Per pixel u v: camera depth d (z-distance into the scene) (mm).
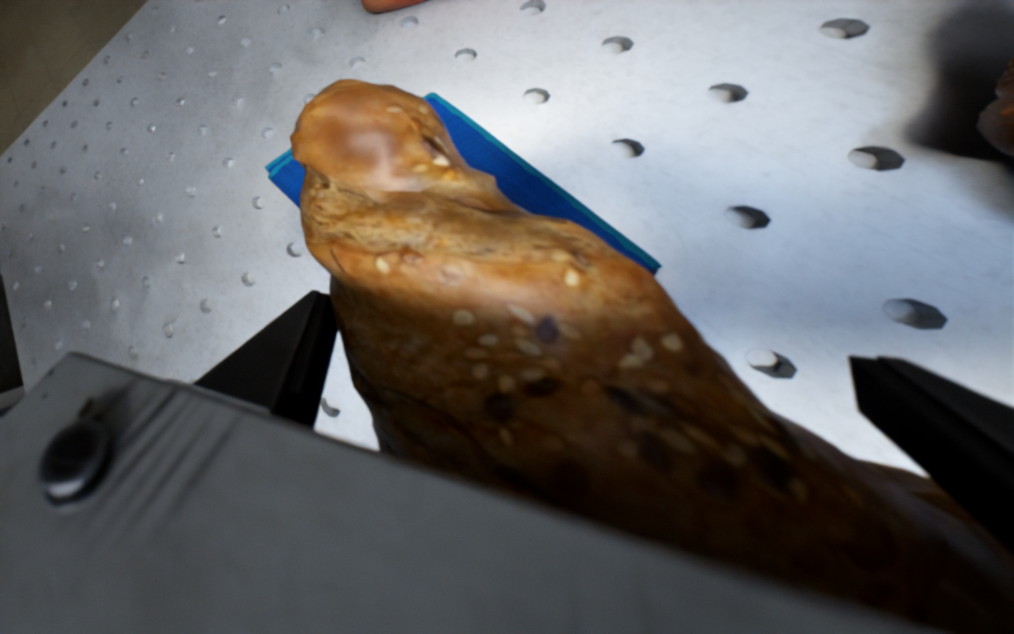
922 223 156
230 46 401
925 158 160
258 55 377
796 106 182
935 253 153
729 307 177
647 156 206
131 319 374
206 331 325
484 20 270
